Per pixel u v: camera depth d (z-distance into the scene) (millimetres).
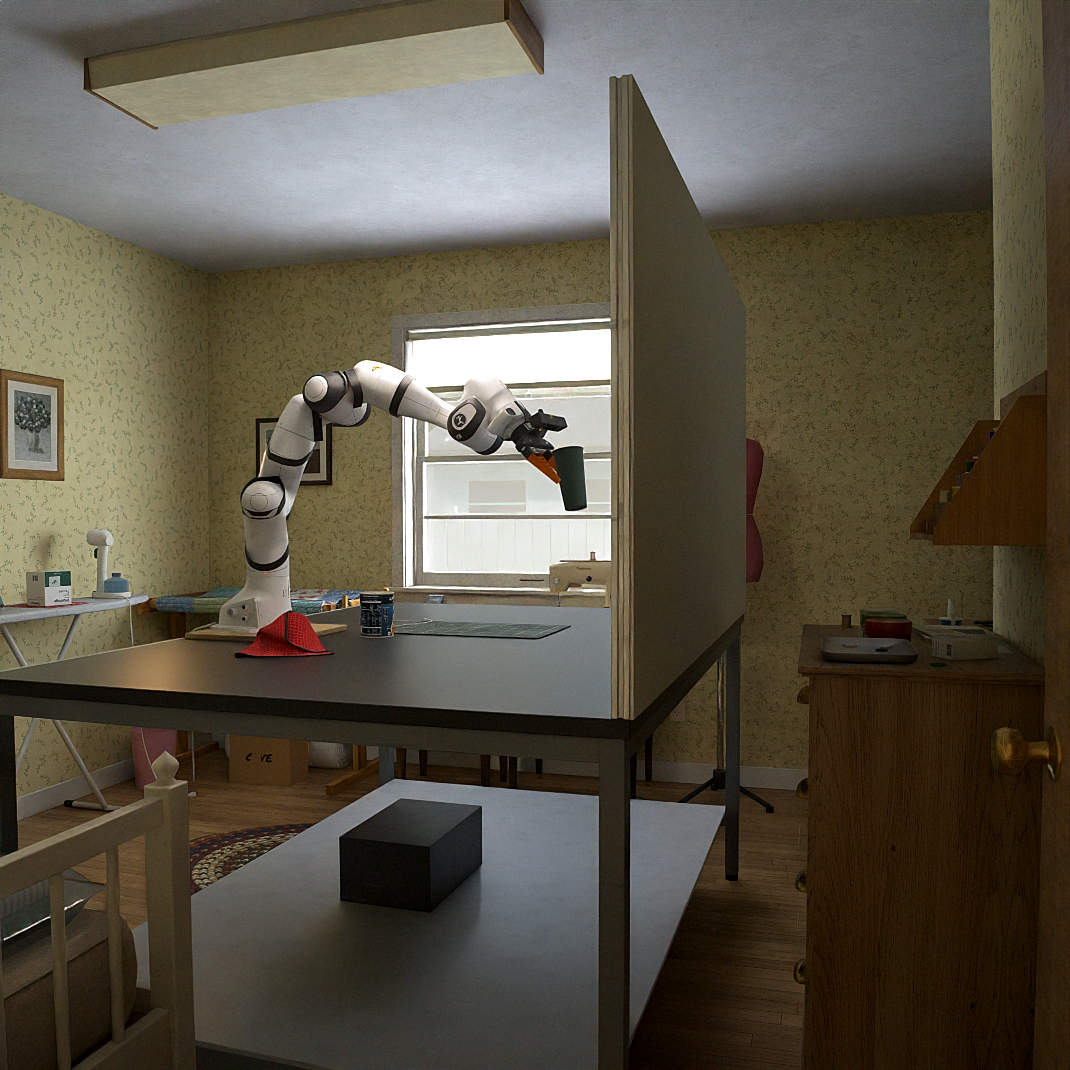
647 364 1564
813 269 4141
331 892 2458
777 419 4198
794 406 4177
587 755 1508
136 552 4455
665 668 1733
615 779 1495
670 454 1773
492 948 2135
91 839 1363
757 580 3923
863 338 4092
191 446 4850
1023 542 1703
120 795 4121
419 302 4643
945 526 1739
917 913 1678
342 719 1623
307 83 2597
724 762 4294
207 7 2347
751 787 4249
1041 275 1749
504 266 4522
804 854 3391
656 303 1639
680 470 1882
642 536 1529
